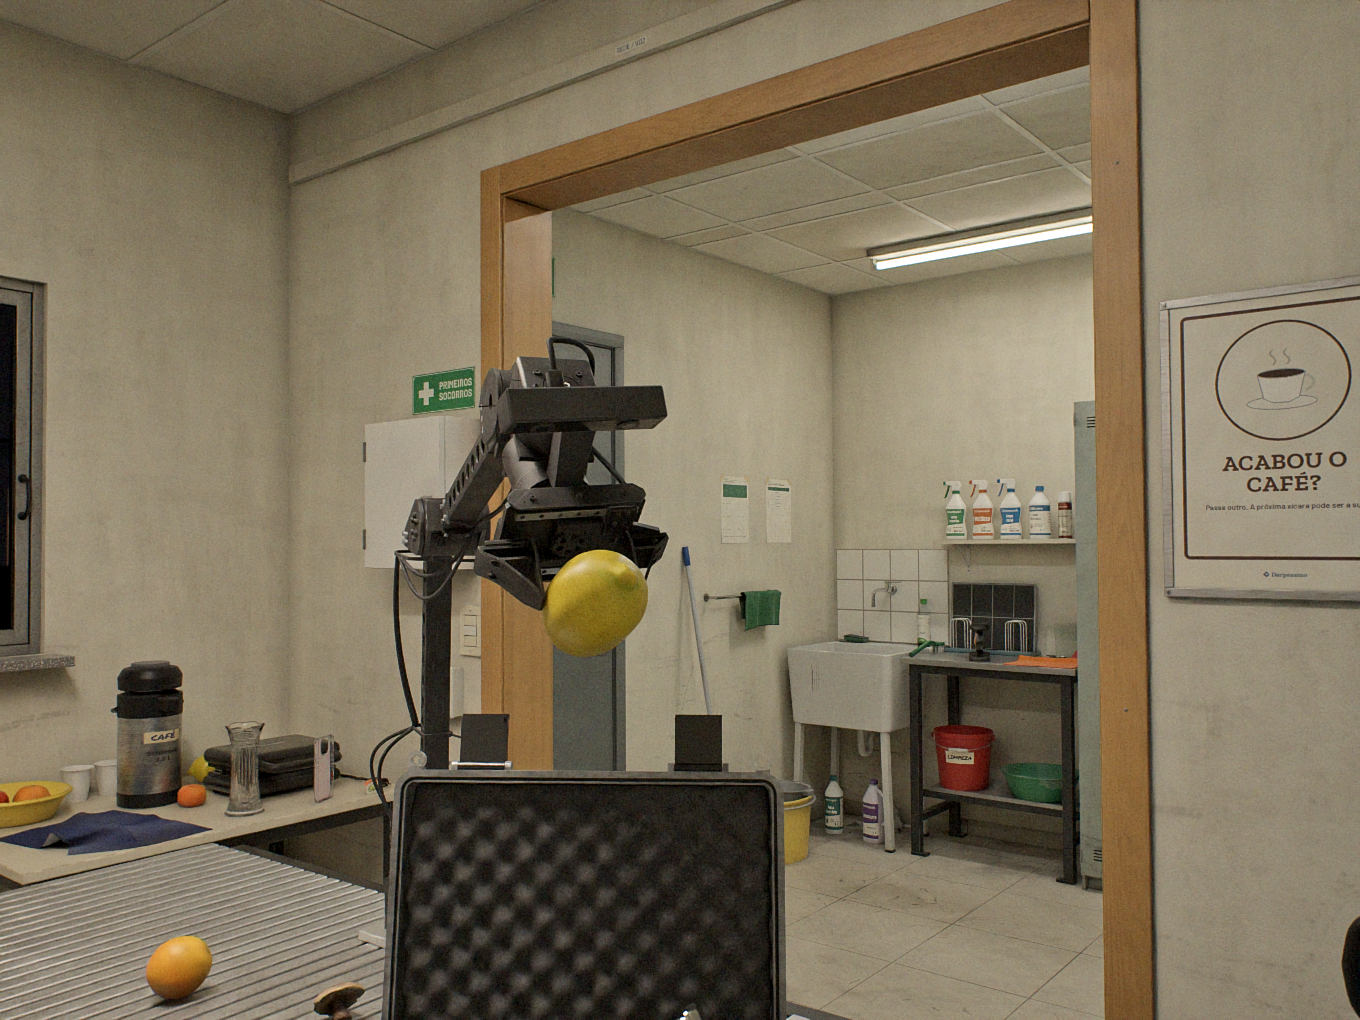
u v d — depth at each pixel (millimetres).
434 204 2772
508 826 918
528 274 2664
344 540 2988
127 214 2819
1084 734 4250
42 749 2635
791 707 5206
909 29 1953
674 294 4575
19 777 2594
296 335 3150
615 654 4234
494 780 922
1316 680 1542
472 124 2686
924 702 5051
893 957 3581
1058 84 2995
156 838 2282
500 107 2605
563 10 2496
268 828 2439
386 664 2863
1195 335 1638
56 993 1273
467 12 2568
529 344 2662
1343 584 1513
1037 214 4197
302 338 3130
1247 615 1598
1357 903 1507
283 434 3153
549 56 2522
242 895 1627
